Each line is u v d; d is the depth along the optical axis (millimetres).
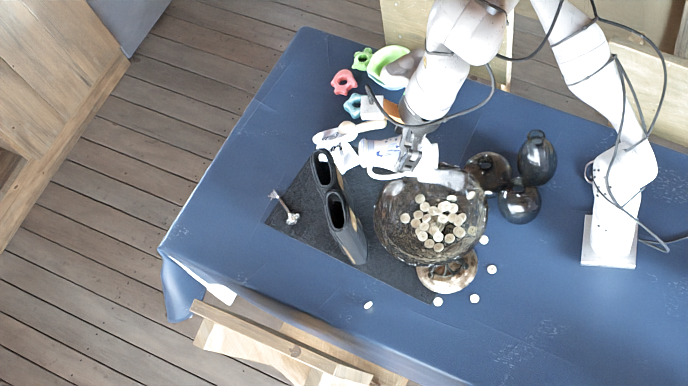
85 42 2536
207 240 1667
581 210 1612
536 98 2610
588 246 1567
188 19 2858
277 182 1697
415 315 1573
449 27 905
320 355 1458
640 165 1253
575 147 1659
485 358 1531
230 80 2748
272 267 1633
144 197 2628
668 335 1515
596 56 1156
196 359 2426
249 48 2785
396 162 1196
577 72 1172
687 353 1501
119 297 2518
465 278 1570
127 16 2687
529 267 1583
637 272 1560
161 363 2433
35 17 2310
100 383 2431
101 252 2578
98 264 2564
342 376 1492
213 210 1690
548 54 2661
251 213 1679
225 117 2700
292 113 1750
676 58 1594
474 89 1723
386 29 1876
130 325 2483
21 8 2245
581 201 1619
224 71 2763
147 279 2529
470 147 1681
